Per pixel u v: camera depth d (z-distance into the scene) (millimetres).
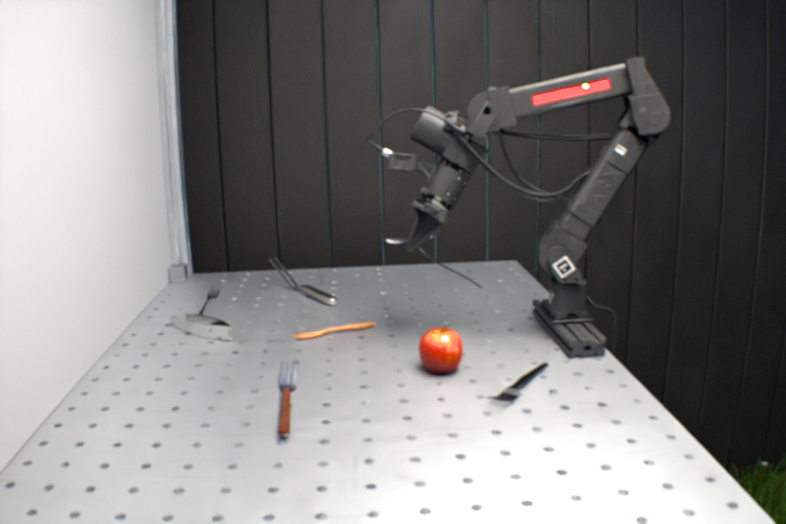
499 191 1859
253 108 1769
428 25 1743
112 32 1141
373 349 1087
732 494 629
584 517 619
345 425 832
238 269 1870
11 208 771
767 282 1972
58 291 910
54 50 891
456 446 772
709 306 1978
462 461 738
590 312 1957
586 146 1842
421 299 1350
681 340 1999
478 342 1104
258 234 1850
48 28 864
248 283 1503
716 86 1818
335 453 763
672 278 1949
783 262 1960
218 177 1807
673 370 2022
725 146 1864
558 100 1012
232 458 752
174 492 685
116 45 1166
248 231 1847
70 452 754
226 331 1132
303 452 766
